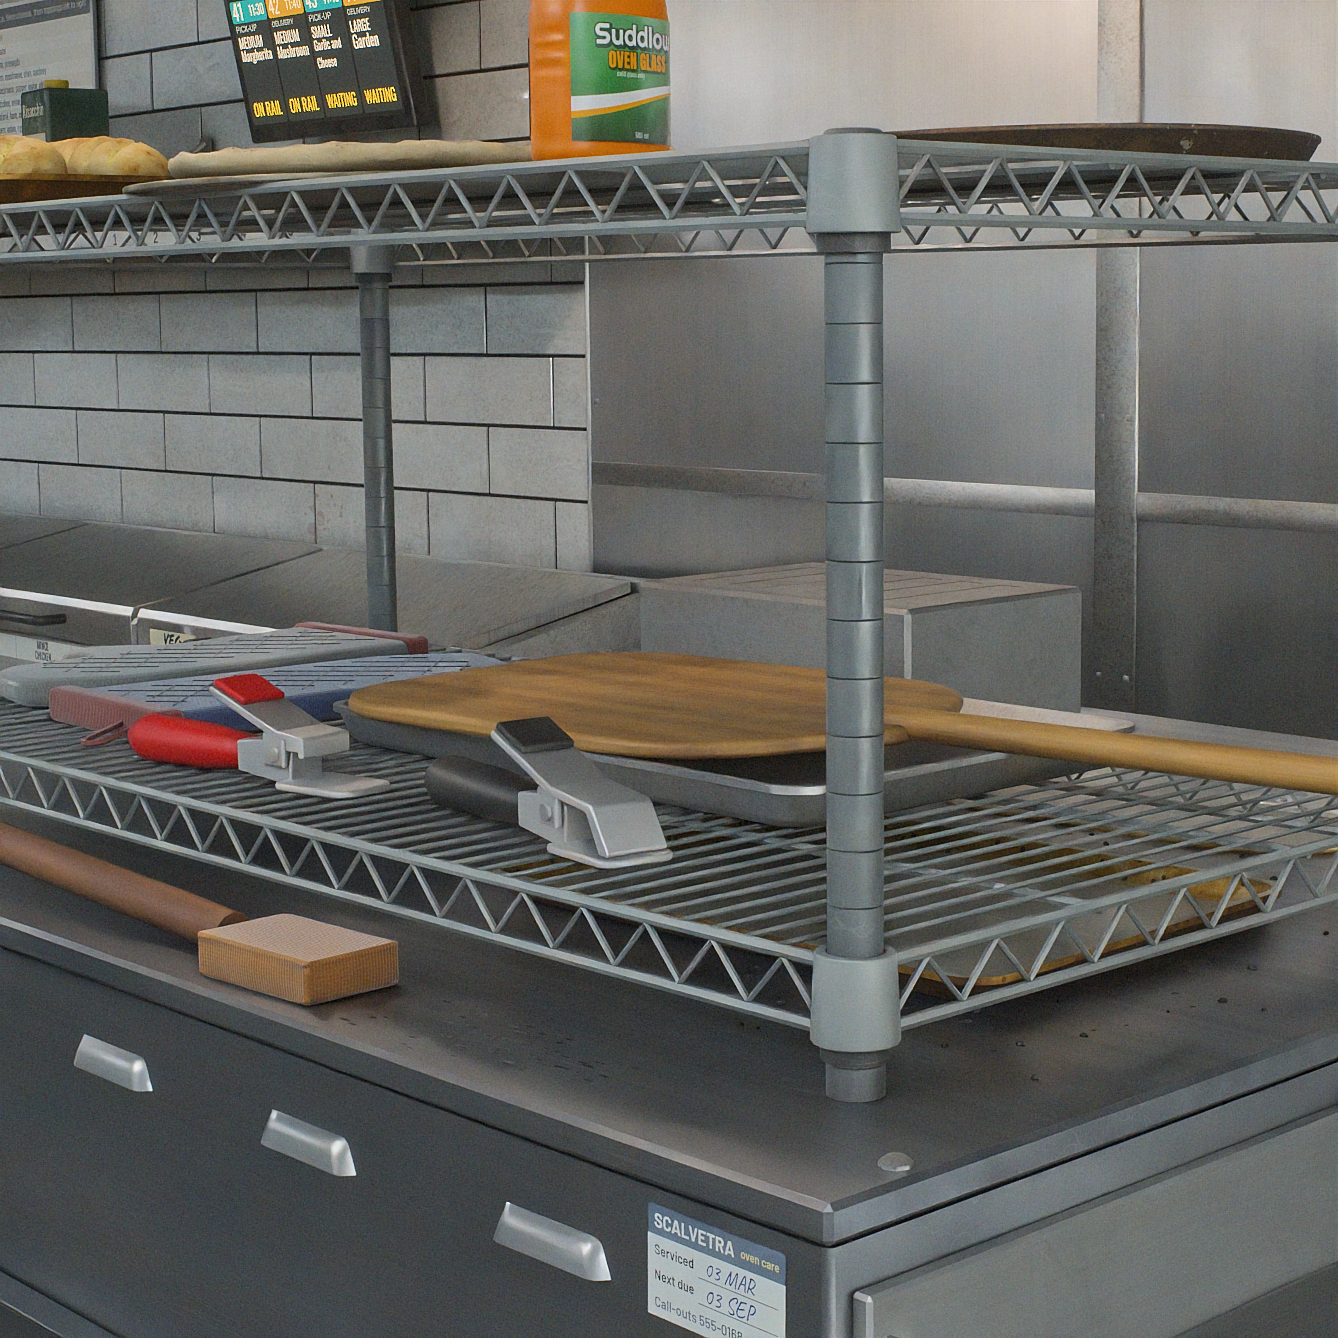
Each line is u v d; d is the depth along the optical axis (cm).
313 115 389.6
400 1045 123.5
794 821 140.6
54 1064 147.6
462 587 362.0
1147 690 295.2
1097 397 295.8
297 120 393.0
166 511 449.0
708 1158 106.6
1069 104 294.7
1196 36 280.9
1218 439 284.4
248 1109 132.4
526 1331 116.7
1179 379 287.4
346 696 179.7
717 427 343.6
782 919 146.1
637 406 355.0
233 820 178.3
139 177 169.0
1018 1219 109.4
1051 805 148.5
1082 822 171.6
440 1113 119.8
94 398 463.3
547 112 127.2
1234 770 138.0
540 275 367.5
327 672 187.7
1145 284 289.5
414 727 164.0
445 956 140.3
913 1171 104.7
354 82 379.7
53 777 195.4
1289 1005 128.3
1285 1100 122.4
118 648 202.9
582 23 126.0
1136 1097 114.1
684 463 349.2
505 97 369.4
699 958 120.1
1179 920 138.8
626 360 355.7
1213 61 279.6
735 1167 105.5
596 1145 111.0
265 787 190.4
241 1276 134.7
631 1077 118.0
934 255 312.3
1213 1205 117.2
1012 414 305.8
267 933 136.0
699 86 339.5
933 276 312.8
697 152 114.4
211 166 145.1
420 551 395.3
